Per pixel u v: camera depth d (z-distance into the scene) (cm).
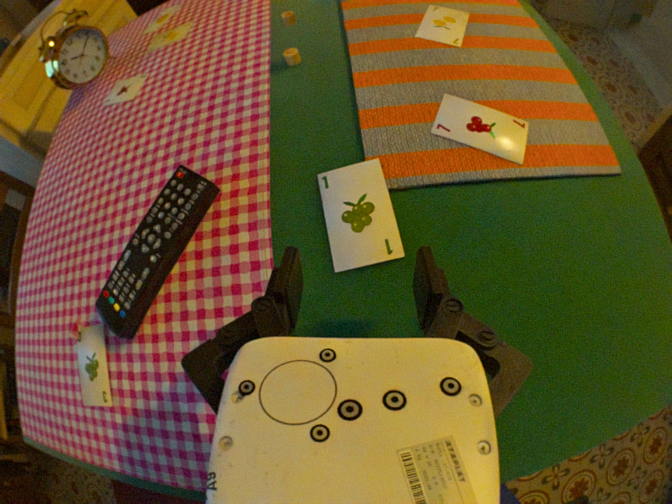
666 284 17.5
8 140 44.1
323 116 27.6
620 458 63.2
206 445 20.8
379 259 22.6
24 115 46.2
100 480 90.7
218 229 25.8
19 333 27.9
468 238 22.2
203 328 23.6
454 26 28.4
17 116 44.1
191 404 21.9
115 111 35.1
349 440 8.5
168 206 24.9
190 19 39.3
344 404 9.6
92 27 32.4
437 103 25.6
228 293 24.1
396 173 24.2
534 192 22.3
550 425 17.1
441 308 14.1
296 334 22.4
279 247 24.5
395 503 6.8
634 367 16.6
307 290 23.2
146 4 124.7
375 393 9.9
